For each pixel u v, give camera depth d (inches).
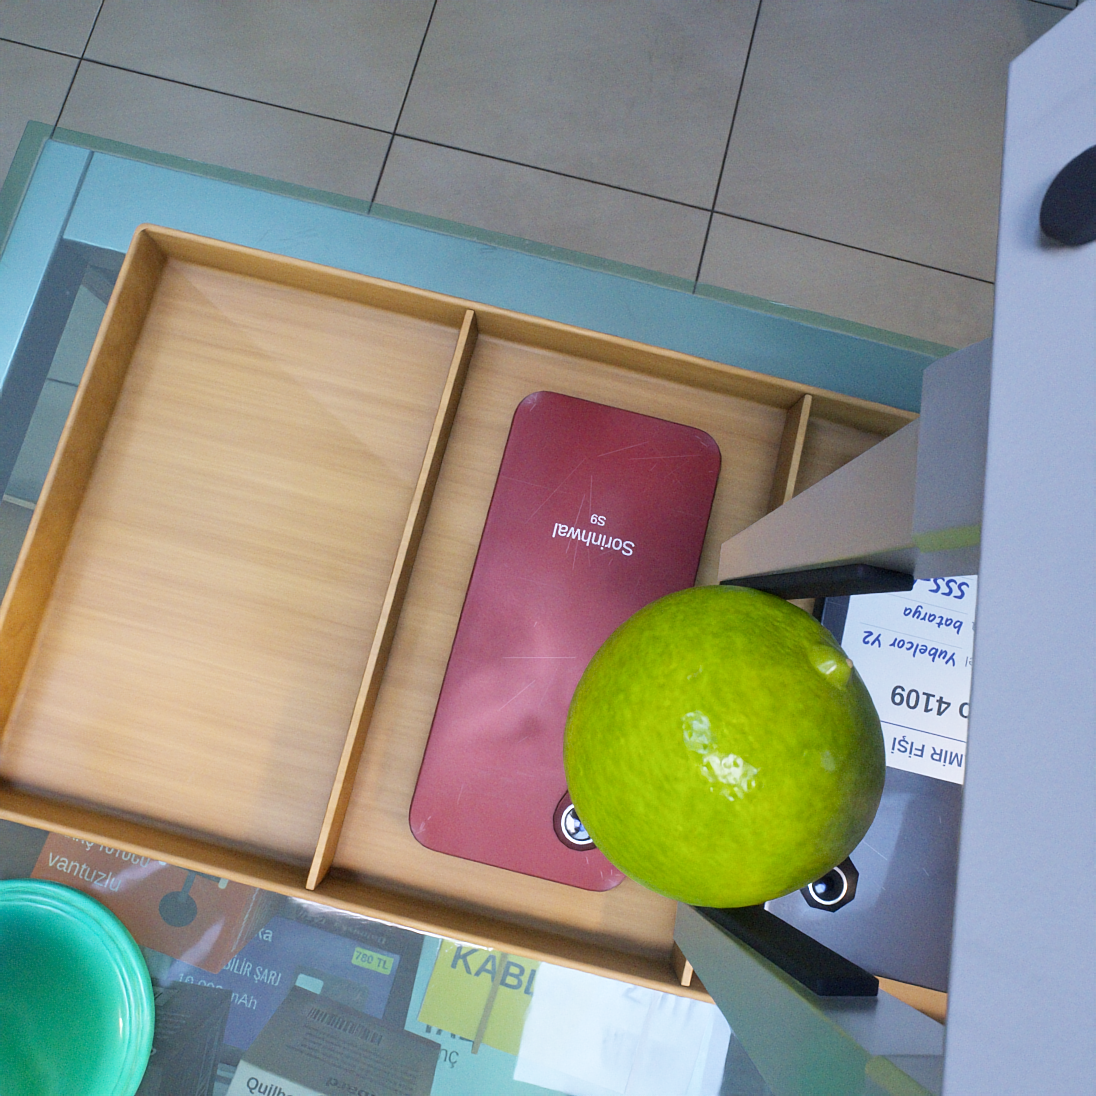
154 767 9.55
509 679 9.44
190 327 10.39
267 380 10.30
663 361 9.88
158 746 9.59
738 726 3.19
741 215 51.63
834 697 3.40
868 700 3.62
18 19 52.52
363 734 9.42
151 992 9.20
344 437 10.21
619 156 52.06
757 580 4.13
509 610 9.56
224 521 10.01
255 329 10.40
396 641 9.85
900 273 51.33
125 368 10.17
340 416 10.25
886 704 9.44
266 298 10.47
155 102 51.85
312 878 8.73
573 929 9.39
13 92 51.72
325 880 9.18
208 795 9.51
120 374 10.10
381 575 9.96
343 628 9.85
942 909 9.13
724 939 3.70
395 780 9.60
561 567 9.65
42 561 9.47
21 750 9.54
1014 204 2.12
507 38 53.19
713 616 3.57
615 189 51.74
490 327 10.19
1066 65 2.04
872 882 9.16
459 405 10.31
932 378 2.83
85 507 9.99
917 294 51.14
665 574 9.67
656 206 51.63
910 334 50.71
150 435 10.16
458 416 10.29
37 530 9.23
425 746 9.67
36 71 51.99
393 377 10.35
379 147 51.76
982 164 52.67
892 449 3.12
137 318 10.16
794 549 3.74
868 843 9.22
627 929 9.40
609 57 53.17
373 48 52.84
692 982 8.86
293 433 10.21
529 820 9.20
